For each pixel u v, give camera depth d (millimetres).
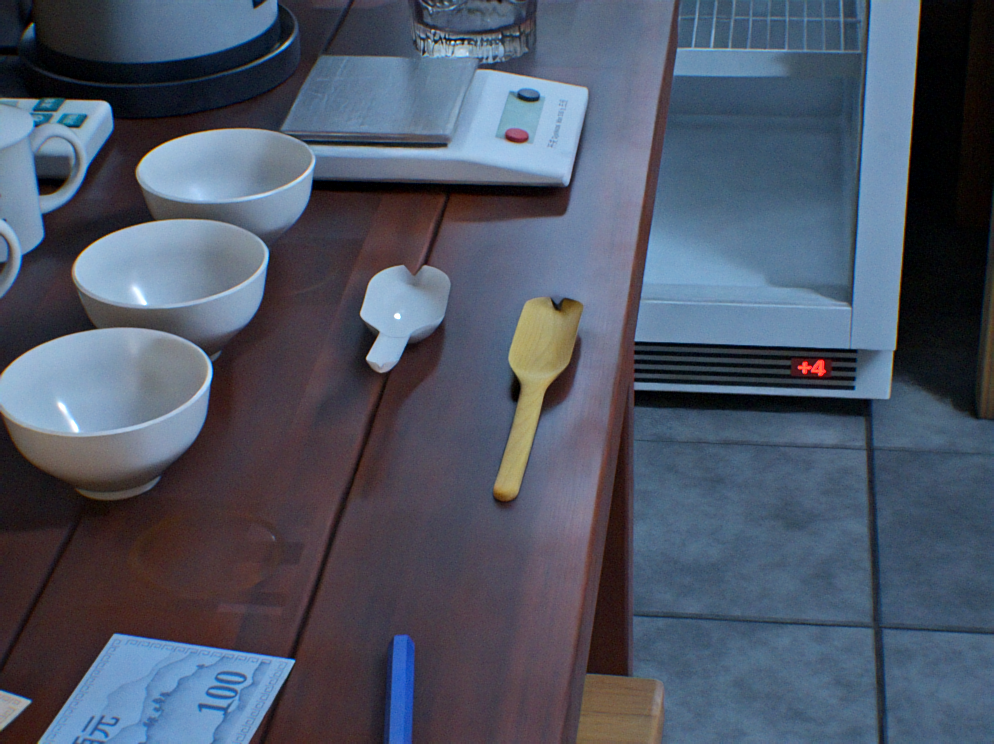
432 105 1248
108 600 890
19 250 1084
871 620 2132
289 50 1378
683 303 2372
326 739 808
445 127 1219
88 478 926
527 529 926
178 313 1010
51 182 1255
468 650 853
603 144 1277
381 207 1210
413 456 979
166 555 916
